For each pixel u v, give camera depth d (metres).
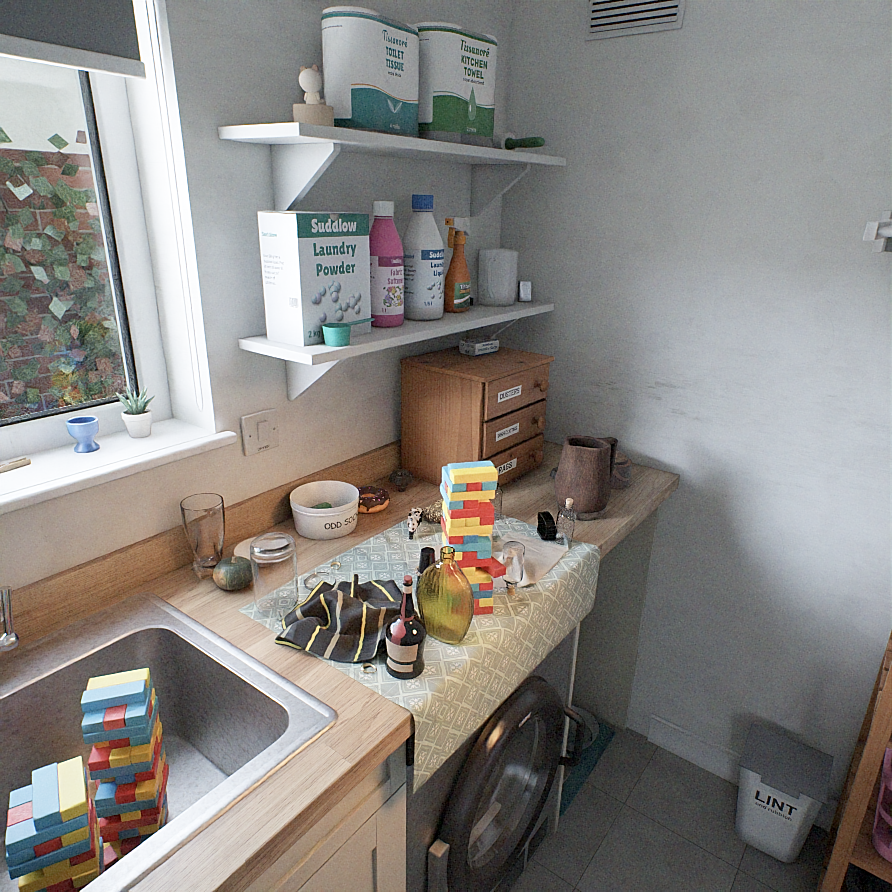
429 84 1.375
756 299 1.560
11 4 0.926
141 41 1.103
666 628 1.949
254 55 1.180
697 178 1.566
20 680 0.981
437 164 1.634
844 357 1.485
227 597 1.194
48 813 0.720
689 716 1.985
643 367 1.771
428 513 1.481
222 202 1.196
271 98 1.226
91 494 1.129
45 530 1.083
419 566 1.188
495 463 1.614
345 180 1.412
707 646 1.885
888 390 1.453
